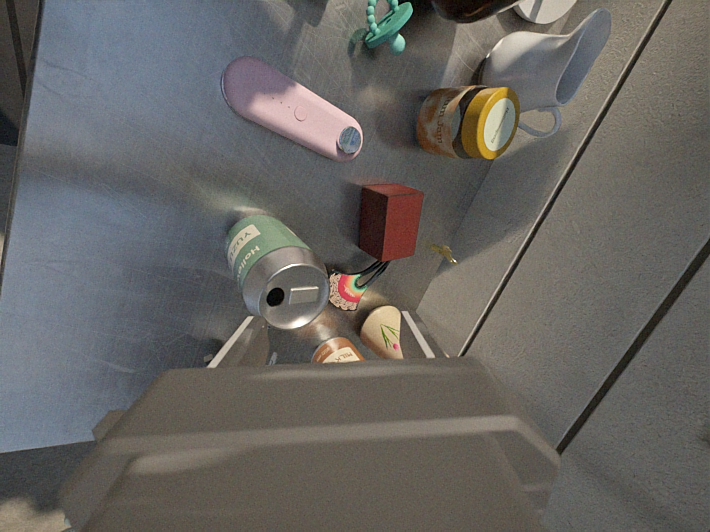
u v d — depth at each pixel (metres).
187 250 0.259
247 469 0.056
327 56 0.253
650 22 0.338
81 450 1.092
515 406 0.074
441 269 0.494
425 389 0.073
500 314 0.405
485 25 0.323
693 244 0.279
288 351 0.373
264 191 0.273
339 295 0.363
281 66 0.238
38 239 0.205
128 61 0.192
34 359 0.233
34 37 0.169
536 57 0.291
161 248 0.248
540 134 0.345
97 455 0.060
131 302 0.253
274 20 0.223
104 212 0.218
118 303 0.248
